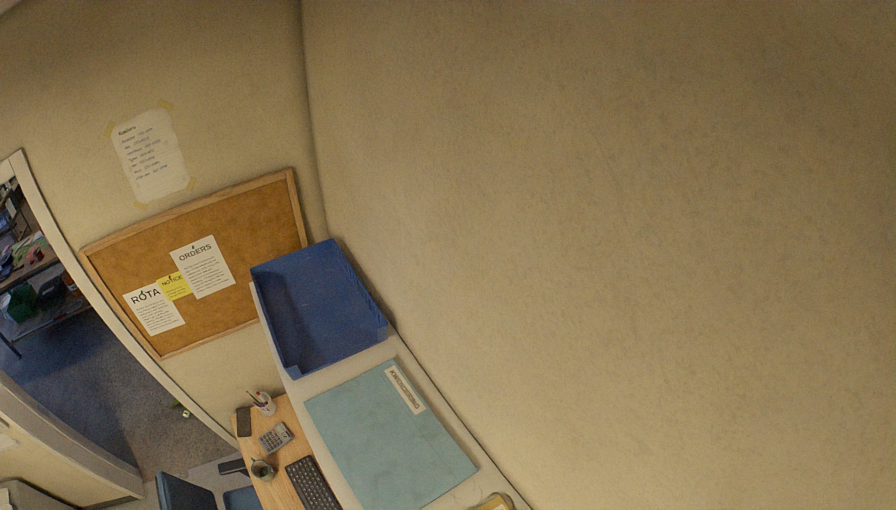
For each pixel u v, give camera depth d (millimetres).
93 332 2331
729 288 174
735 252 165
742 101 132
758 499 152
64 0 329
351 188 783
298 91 844
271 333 754
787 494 125
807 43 81
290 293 922
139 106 613
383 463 605
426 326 671
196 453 1796
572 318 322
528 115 284
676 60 158
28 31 298
